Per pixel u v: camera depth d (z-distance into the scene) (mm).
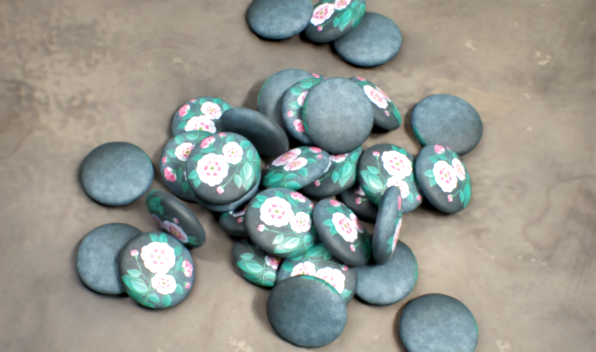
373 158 1607
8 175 1677
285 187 1580
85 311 1562
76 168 1685
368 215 1622
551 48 1815
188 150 1640
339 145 1612
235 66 1789
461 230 1637
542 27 1838
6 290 1578
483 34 1829
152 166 1659
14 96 1753
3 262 1601
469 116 1703
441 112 1703
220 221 1592
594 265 1609
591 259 1614
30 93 1756
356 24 1761
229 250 1615
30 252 1610
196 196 1594
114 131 1721
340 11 1773
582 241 1629
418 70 1789
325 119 1605
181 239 1568
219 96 1757
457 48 1813
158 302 1541
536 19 1846
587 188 1677
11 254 1608
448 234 1633
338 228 1514
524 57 1805
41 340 1539
